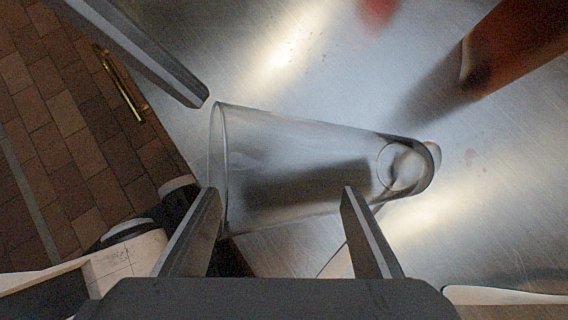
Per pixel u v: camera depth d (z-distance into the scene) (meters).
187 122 0.242
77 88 1.231
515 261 0.207
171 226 0.879
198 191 0.948
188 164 0.230
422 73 0.256
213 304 0.056
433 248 0.210
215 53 0.263
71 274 0.413
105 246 0.453
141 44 0.062
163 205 0.894
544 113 0.243
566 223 0.215
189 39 0.268
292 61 0.260
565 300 0.190
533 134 0.237
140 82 0.254
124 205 1.075
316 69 0.258
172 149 1.143
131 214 1.065
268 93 0.250
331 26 0.272
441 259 0.207
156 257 0.479
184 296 0.058
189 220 0.097
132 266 0.443
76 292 0.405
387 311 0.053
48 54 1.290
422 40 0.267
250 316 0.053
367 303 0.055
